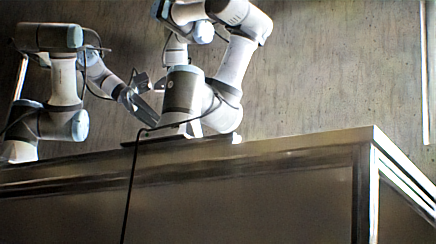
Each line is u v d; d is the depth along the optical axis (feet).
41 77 12.108
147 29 11.077
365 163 3.682
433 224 4.840
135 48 11.052
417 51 8.245
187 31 5.742
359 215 3.601
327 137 3.843
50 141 11.282
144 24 11.166
